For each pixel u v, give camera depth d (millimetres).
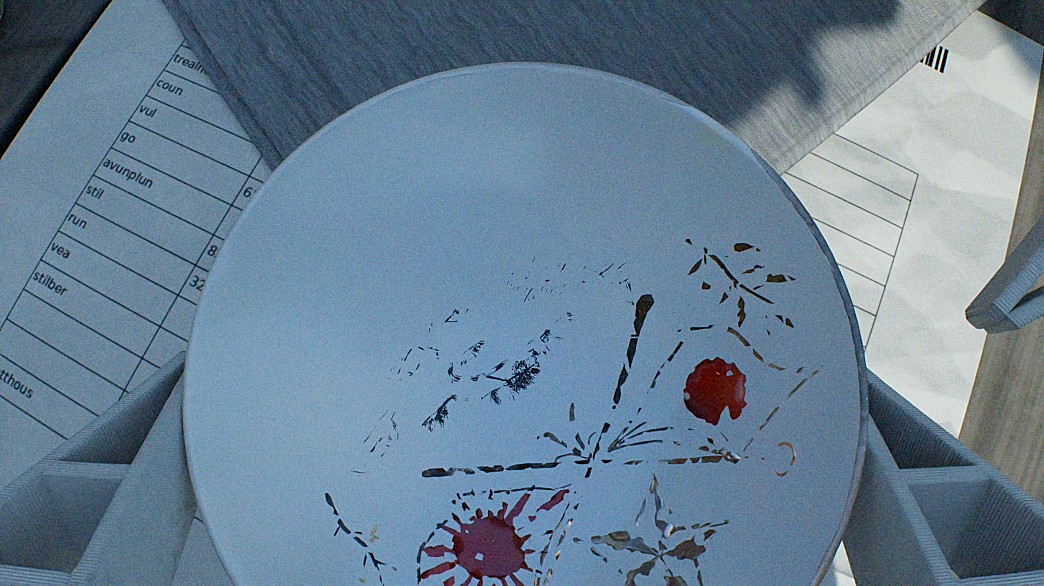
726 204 89
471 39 210
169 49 215
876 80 212
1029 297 83
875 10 216
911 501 75
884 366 192
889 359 193
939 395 191
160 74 212
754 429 92
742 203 88
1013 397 191
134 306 193
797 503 86
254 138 204
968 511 80
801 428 87
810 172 207
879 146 210
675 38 213
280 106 205
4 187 202
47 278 195
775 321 90
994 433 189
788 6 215
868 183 207
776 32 214
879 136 211
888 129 212
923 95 216
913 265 200
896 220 204
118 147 206
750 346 92
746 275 91
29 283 194
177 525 86
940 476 78
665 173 92
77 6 220
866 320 196
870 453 82
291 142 202
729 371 94
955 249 202
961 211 205
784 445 89
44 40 217
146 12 219
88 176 203
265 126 203
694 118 86
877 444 82
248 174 204
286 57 210
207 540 177
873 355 193
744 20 215
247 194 202
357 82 206
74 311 192
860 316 196
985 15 225
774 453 89
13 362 188
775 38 213
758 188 86
